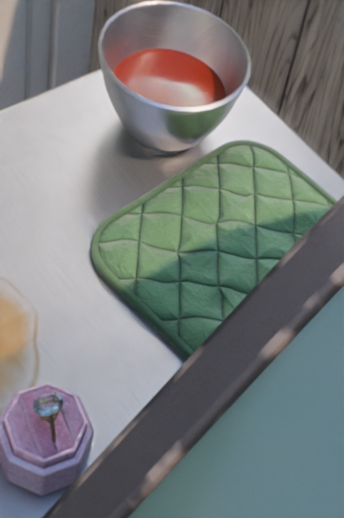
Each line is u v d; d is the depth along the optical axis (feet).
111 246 2.056
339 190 2.301
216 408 1.049
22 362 1.872
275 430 1.031
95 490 1.063
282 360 1.052
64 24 5.207
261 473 1.022
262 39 4.243
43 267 2.027
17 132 2.266
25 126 2.282
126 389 1.869
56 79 5.431
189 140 2.207
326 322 1.049
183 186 2.191
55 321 1.945
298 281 1.059
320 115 4.120
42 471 1.663
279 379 1.046
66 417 1.713
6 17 4.974
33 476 1.670
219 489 1.031
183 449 1.049
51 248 2.062
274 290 1.065
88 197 2.170
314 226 1.077
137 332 1.957
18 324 1.925
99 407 1.836
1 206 2.116
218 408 1.048
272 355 1.051
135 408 1.846
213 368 1.060
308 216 2.186
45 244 2.066
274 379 1.048
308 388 1.033
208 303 1.999
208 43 2.339
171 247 2.085
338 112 4.027
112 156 2.263
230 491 1.027
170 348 1.944
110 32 2.245
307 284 1.054
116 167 2.242
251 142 2.325
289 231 2.161
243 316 1.067
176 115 2.104
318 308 1.052
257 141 2.368
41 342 1.909
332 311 1.050
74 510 1.064
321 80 4.040
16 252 2.041
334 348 1.037
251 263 2.081
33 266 2.025
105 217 2.140
